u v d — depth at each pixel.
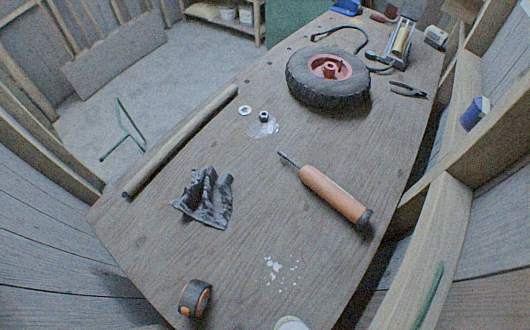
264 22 2.280
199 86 1.956
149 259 0.432
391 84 0.718
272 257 0.443
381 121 0.628
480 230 0.251
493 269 0.187
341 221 0.481
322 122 0.622
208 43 2.334
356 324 0.449
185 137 0.573
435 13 1.342
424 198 0.419
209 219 0.474
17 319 0.183
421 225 0.316
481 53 0.543
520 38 0.323
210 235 0.464
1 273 0.214
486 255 0.212
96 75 1.885
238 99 0.666
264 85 0.698
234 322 0.377
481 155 0.274
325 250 0.449
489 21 0.464
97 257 0.593
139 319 0.485
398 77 0.740
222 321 0.377
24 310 0.206
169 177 0.533
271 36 1.968
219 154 0.567
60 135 1.698
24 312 0.203
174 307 0.386
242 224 0.478
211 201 0.496
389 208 0.494
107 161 1.555
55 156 1.009
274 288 0.411
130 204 0.494
